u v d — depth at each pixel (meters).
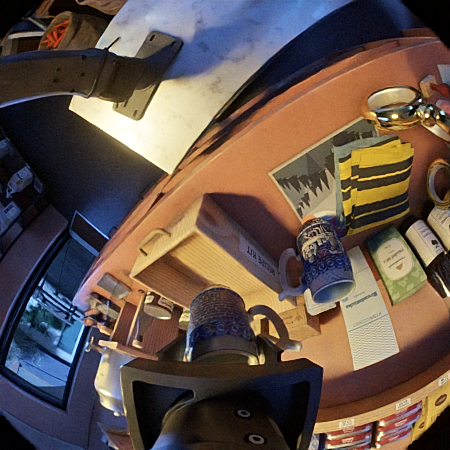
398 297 0.199
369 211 0.248
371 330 0.205
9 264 0.884
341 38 0.492
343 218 0.269
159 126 0.312
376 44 0.204
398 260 0.234
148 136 0.326
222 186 0.278
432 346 0.148
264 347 0.122
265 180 0.264
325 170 0.237
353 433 0.098
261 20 0.159
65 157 1.184
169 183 0.536
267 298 0.419
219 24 0.172
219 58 0.221
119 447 0.253
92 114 0.284
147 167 1.260
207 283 0.443
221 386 0.059
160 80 0.249
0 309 0.603
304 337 0.425
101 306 0.674
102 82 0.128
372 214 0.249
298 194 0.270
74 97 0.248
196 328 0.163
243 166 0.253
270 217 0.308
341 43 0.520
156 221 0.335
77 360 1.130
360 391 0.239
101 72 0.114
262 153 0.238
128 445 0.305
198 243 0.352
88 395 0.882
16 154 0.891
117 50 0.193
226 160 0.250
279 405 0.061
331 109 0.180
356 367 0.179
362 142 0.192
